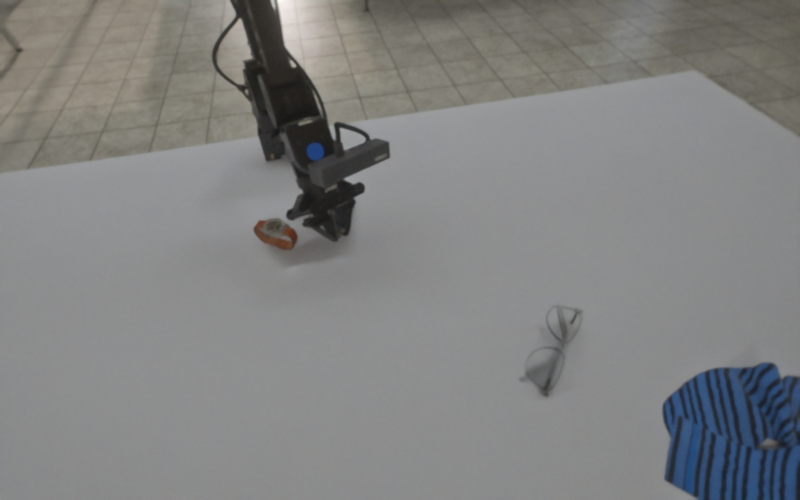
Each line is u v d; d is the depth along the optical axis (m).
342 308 0.566
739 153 0.754
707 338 0.521
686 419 0.456
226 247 0.645
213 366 0.516
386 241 0.643
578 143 0.790
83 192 0.741
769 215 0.653
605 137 0.800
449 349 0.522
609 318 0.543
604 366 0.501
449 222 0.665
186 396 0.492
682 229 0.640
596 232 0.642
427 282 0.590
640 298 0.562
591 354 0.511
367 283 0.592
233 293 0.588
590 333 0.530
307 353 0.524
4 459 0.454
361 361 0.515
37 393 0.501
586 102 0.882
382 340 0.533
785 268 0.587
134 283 0.604
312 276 0.603
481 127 0.834
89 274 0.618
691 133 0.798
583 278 0.586
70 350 0.537
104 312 0.573
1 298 0.594
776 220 0.646
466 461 0.437
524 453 0.441
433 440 0.452
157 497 0.424
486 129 0.829
